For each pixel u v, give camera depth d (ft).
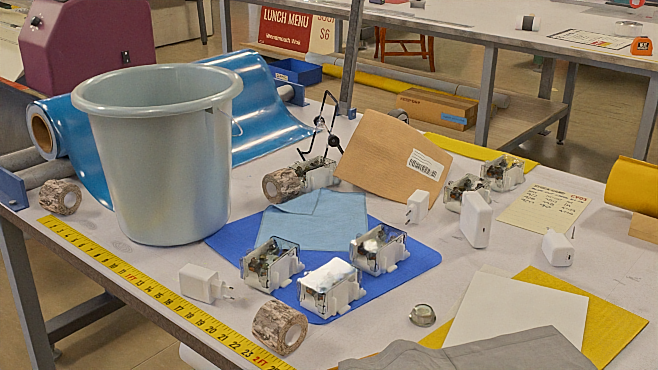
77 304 7.794
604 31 8.998
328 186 4.431
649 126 7.948
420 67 17.541
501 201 4.247
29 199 4.219
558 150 12.312
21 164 4.424
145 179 3.417
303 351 2.897
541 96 12.767
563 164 11.714
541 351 2.837
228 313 3.143
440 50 19.270
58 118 4.241
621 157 3.970
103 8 5.698
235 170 4.657
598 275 3.464
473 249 3.699
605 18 9.840
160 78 3.970
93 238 3.775
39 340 5.284
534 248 3.713
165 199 3.485
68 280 8.252
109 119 3.280
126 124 3.261
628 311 3.130
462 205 3.815
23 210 4.080
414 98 11.164
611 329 3.004
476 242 3.669
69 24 5.498
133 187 3.460
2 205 4.173
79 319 6.948
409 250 3.660
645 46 7.716
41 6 5.605
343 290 3.109
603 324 3.038
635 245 3.750
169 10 19.253
